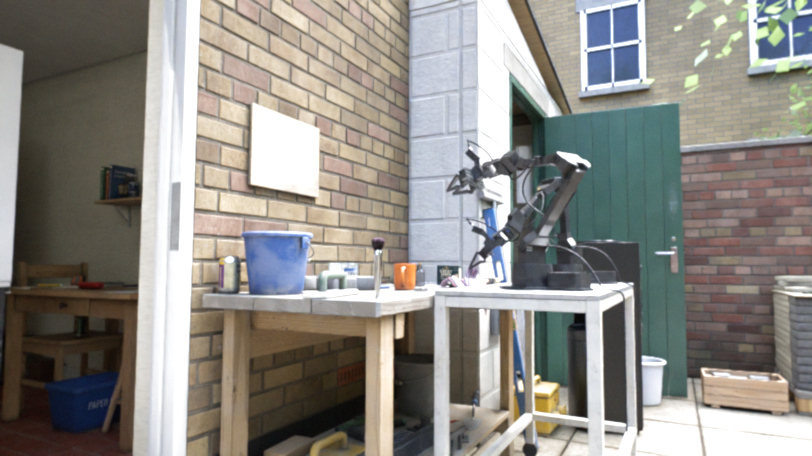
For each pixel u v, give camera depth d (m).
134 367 2.534
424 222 2.808
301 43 2.059
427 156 2.818
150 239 1.650
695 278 4.256
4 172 1.961
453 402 2.668
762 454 2.513
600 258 2.849
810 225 3.937
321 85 2.173
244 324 1.629
